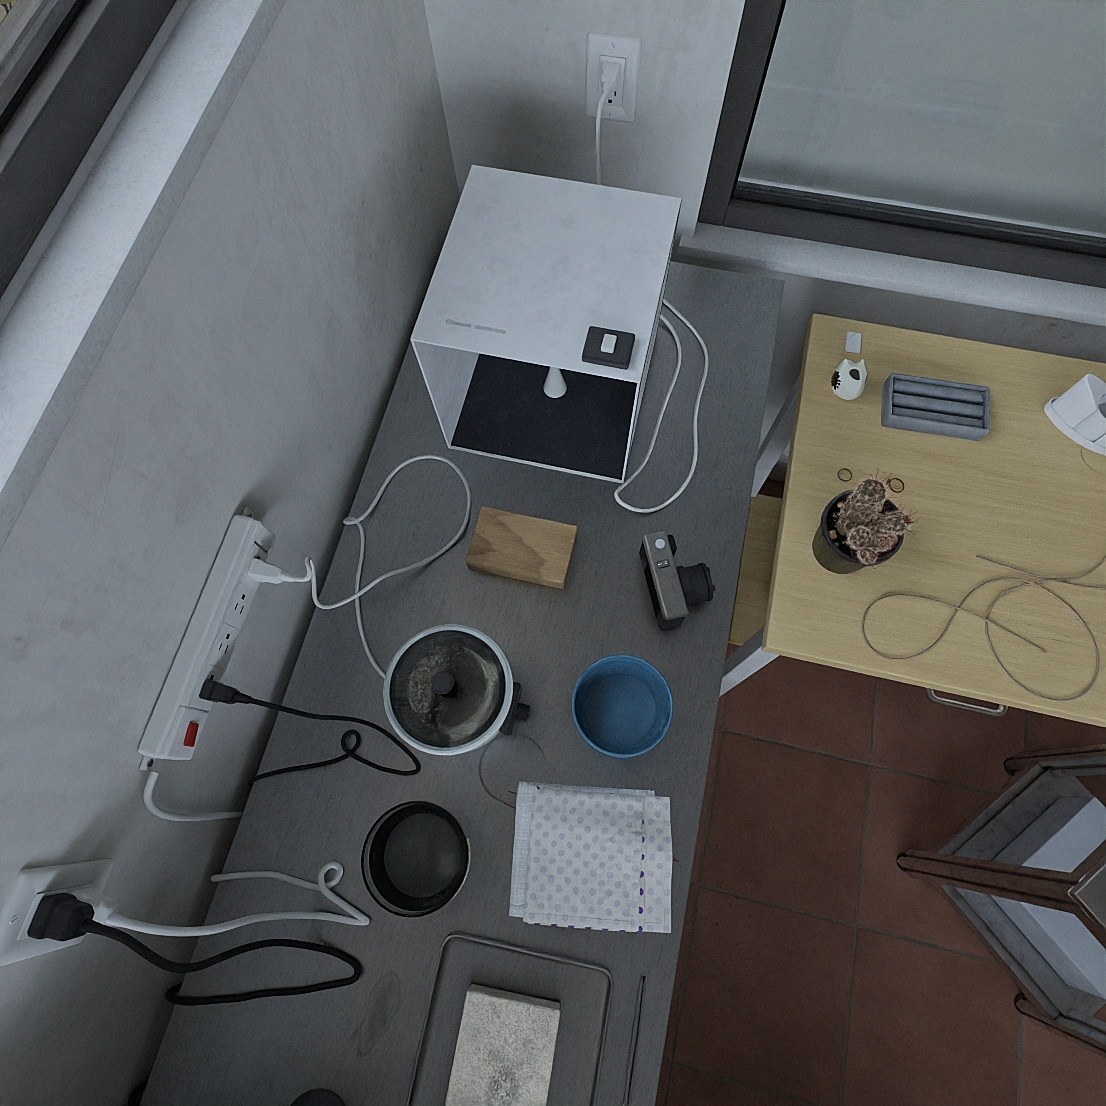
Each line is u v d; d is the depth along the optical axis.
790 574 0.960
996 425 1.026
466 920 0.795
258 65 0.615
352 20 0.749
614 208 0.808
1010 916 1.346
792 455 1.022
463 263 0.788
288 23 0.644
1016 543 0.966
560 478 0.973
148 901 0.722
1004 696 0.899
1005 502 0.986
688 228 1.150
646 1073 0.743
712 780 1.594
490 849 0.819
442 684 0.754
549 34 0.909
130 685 0.622
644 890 0.795
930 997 1.444
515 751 0.854
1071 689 0.900
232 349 0.664
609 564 0.930
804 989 1.455
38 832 0.550
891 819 1.557
